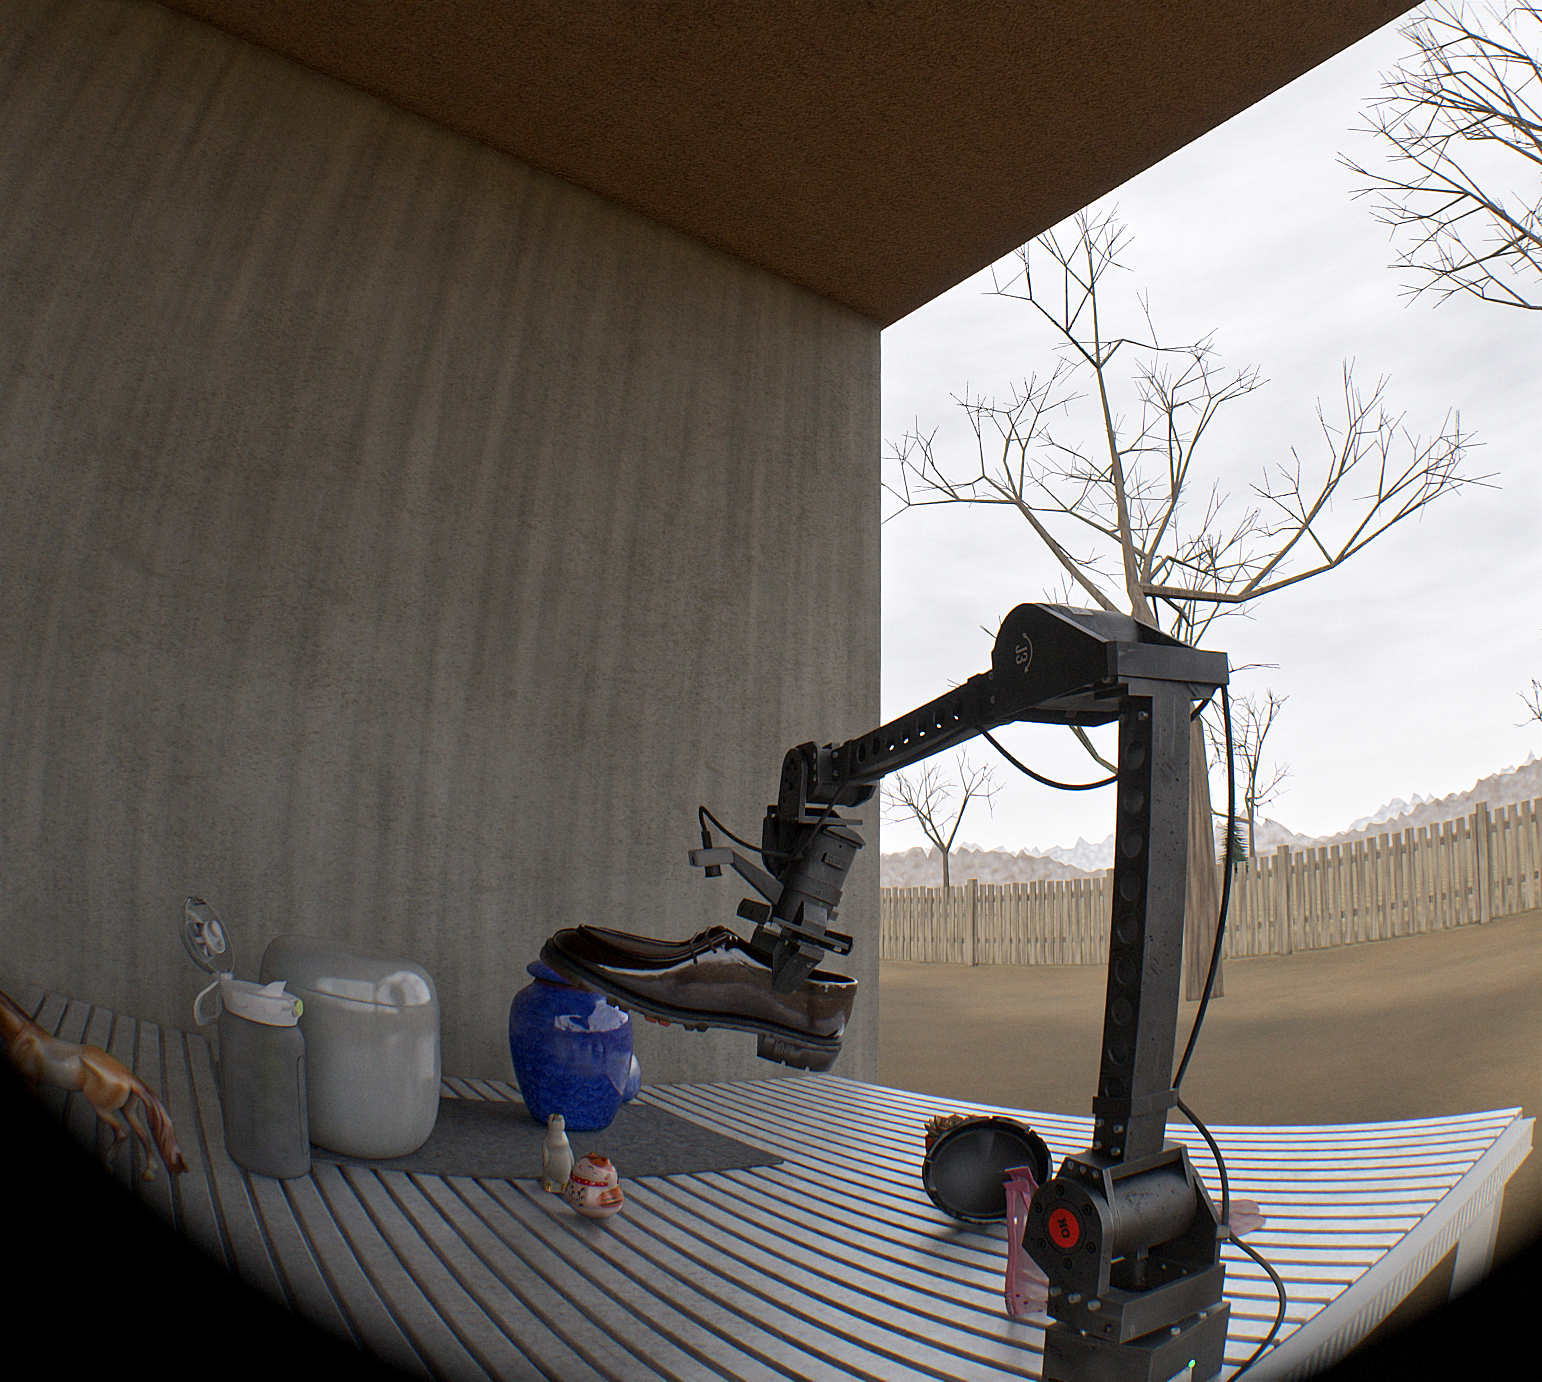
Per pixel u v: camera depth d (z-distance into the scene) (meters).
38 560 1.127
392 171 1.842
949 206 2.205
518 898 1.459
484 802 1.500
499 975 1.369
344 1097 0.675
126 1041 0.759
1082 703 0.631
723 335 2.259
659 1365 0.376
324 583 1.471
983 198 2.179
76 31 1.416
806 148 2.047
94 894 0.976
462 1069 1.239
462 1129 0.881
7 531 1.101
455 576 1.639
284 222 1.644
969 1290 0.533
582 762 1.651
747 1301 0.507
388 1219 0.539
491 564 1.694
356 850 1.316
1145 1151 0.436
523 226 2.011
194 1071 0.765
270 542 1.431
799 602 2.110
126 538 1.253
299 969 0.740
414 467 1.664
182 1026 0.968
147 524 1.288
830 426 2.365
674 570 1.943
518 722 1.605
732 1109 1.234
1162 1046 0.469
